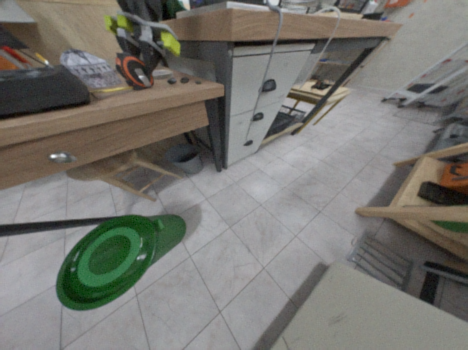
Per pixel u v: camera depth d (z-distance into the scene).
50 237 0.631
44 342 0.412
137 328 0.430
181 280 0.514
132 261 0.309
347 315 0.328
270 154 1.056
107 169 0.437
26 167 0.212
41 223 0.373
